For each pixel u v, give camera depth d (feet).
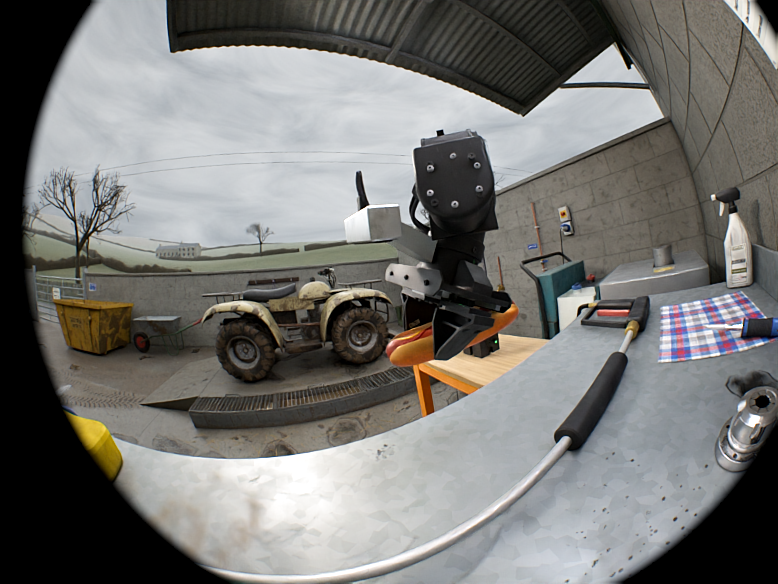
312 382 5.409
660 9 0.732
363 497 0.403
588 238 5.786
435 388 5.697
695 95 1.190
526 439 0.617
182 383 3.697
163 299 7.539
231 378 4.787
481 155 0.566
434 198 0.557
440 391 5.480
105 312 2.985
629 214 4.652
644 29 1.559
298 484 0.408
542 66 5.387
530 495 0.330
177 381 3.764
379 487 0.460
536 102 6.566
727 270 0.748
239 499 0.218
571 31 4.023
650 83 3.420
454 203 0.538
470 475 0.493
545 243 7.109
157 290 7.379
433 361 2.115
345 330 6.781
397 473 0.539
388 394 5.254
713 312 0.655
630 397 0.572
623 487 0.185
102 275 4.312
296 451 2.791
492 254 9.195
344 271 14.542
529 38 4.397
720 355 0.340
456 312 0.613
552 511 0.234
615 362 0.760
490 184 0.537
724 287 0.780
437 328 0.636
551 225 6.892
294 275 12.789
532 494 0.331
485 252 9.527
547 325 4.068
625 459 0.287
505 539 0.185
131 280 6.135
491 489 0.404
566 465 0.401
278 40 3.220
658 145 3.664
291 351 5.761
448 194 0.553
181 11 1.239
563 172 6.376
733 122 0.566
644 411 0.441
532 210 7.325
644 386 0.580
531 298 7.577
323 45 3.793
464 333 0.590
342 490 0.425
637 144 4.201
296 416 3.897
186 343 7.825
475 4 3.460
